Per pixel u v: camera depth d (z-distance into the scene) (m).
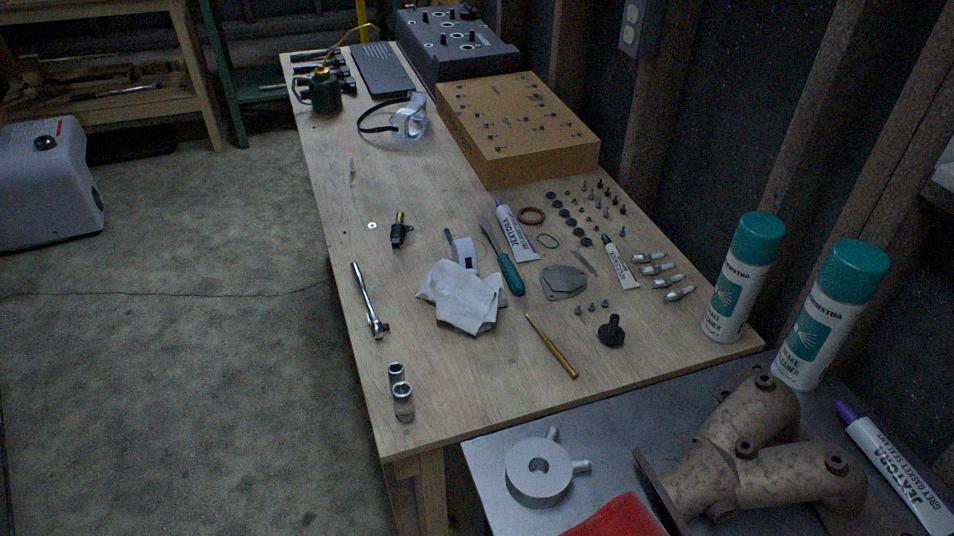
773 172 0.924
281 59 1.840
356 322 1.012
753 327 1.135
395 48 1.920
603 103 1.542
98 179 2.766
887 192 0.749
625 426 0.795
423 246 1.167
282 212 2.595
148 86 2.782
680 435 0.786
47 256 2.352
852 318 0.746
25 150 2.253
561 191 1.319
